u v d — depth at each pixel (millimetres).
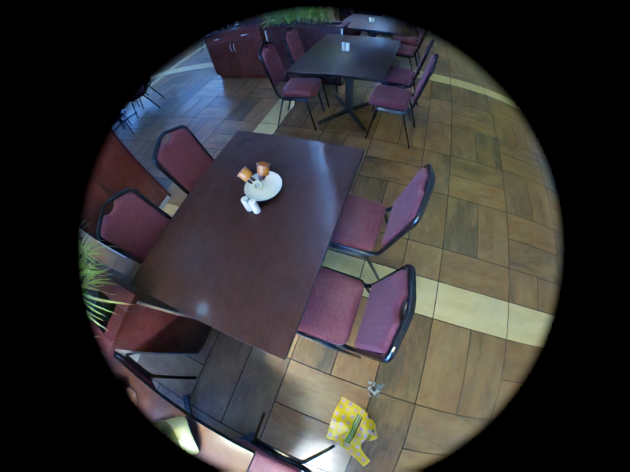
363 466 1152
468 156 2207
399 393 1337
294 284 951
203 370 1486
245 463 656
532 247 1689
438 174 2117
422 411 1272
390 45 2052
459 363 1377
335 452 1209
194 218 1162
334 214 1098
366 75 1719
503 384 1267
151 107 3438
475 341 1427
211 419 1333
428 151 2271
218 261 1032
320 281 1231
